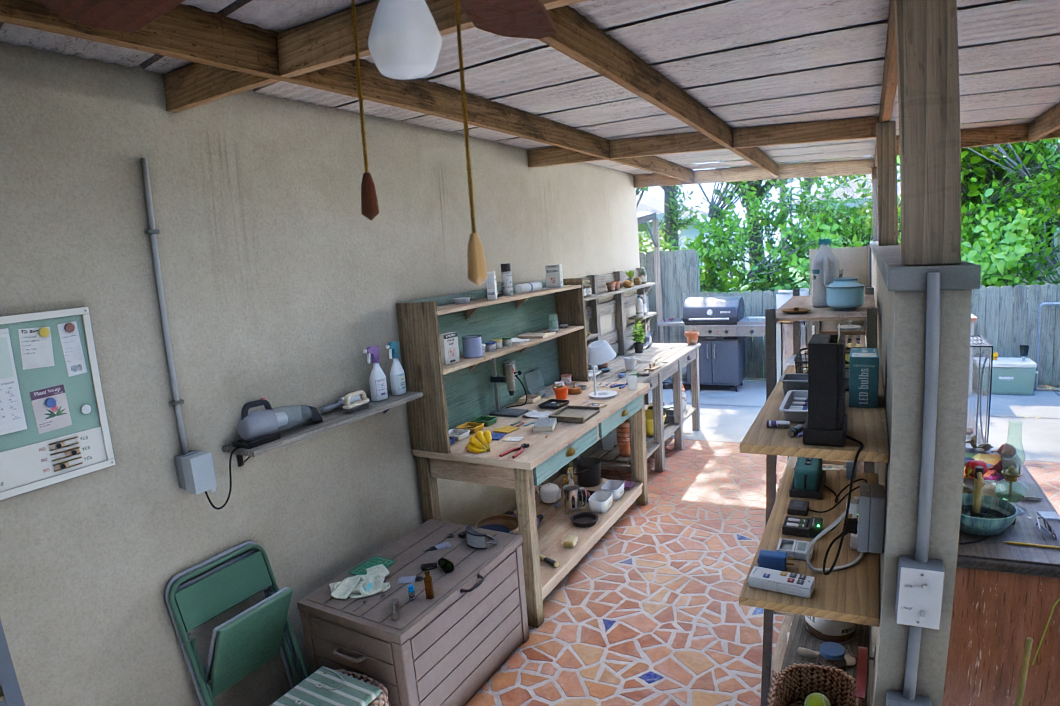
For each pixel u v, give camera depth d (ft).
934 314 3.223
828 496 5.748
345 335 9.495
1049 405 19.760
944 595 3.475
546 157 14.123
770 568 4.528
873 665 4.210
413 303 10.303
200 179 7.299
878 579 4.238
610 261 18.852
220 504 7.596
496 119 9.385
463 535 9.753
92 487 6.225
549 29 2.987
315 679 7.231
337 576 9.338
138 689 6.584
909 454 3.464
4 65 5.397
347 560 9.528
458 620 8.298
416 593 8.147
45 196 5.784
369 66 6.981
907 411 3.435
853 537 4.684
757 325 24.504
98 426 6.254
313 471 8.946
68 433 5.985
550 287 14.534
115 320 6.444
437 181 11.433
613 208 19.051
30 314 5.646
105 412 6.299
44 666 5.741
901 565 3.448
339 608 7.858
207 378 7.447
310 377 8.896
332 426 8.412
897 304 3.374
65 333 5.956
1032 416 18.796
